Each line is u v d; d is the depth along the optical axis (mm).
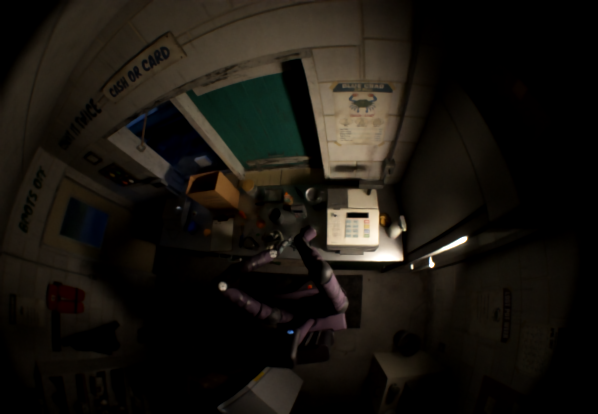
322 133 1000
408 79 554
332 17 396
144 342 2170
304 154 1465
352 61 556
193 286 2577
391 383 1017
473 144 397
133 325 2192
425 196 859
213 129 1252
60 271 1225
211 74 669
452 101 453
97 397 1122
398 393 886
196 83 710
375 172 1266
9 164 254
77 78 472
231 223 1635
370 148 1043
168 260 2863
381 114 782
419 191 939
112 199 2041
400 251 1192
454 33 275
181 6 339
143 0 266
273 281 2296
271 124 1188
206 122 1165
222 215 1678
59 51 159
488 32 185
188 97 956
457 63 378
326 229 1295
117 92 651
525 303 385
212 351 1941
